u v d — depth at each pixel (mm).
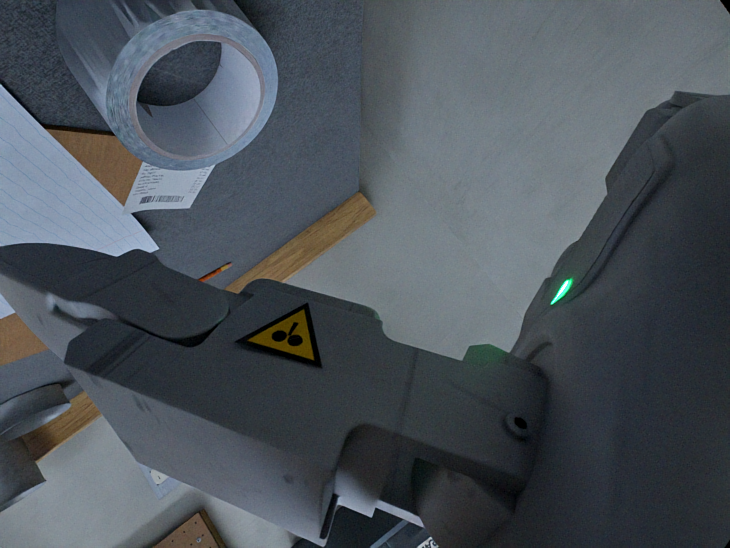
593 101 264
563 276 60
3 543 606
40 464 623
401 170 677
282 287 53
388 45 447
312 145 389
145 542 598
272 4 212
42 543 604
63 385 527
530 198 397
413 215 663
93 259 54
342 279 651
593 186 312
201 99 231
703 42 192
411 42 403
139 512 605
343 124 392
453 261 648
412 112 501
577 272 50
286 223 546
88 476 617
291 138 349
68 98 184
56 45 162
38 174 205
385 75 500
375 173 678
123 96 154
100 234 282
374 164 681
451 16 329
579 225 358
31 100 174
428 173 584
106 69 143
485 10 294
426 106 460
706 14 182
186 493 606
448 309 636
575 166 315
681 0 188
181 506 604
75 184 227
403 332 633
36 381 455
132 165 243
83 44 147
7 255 54
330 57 284
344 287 648
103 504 609
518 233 464
